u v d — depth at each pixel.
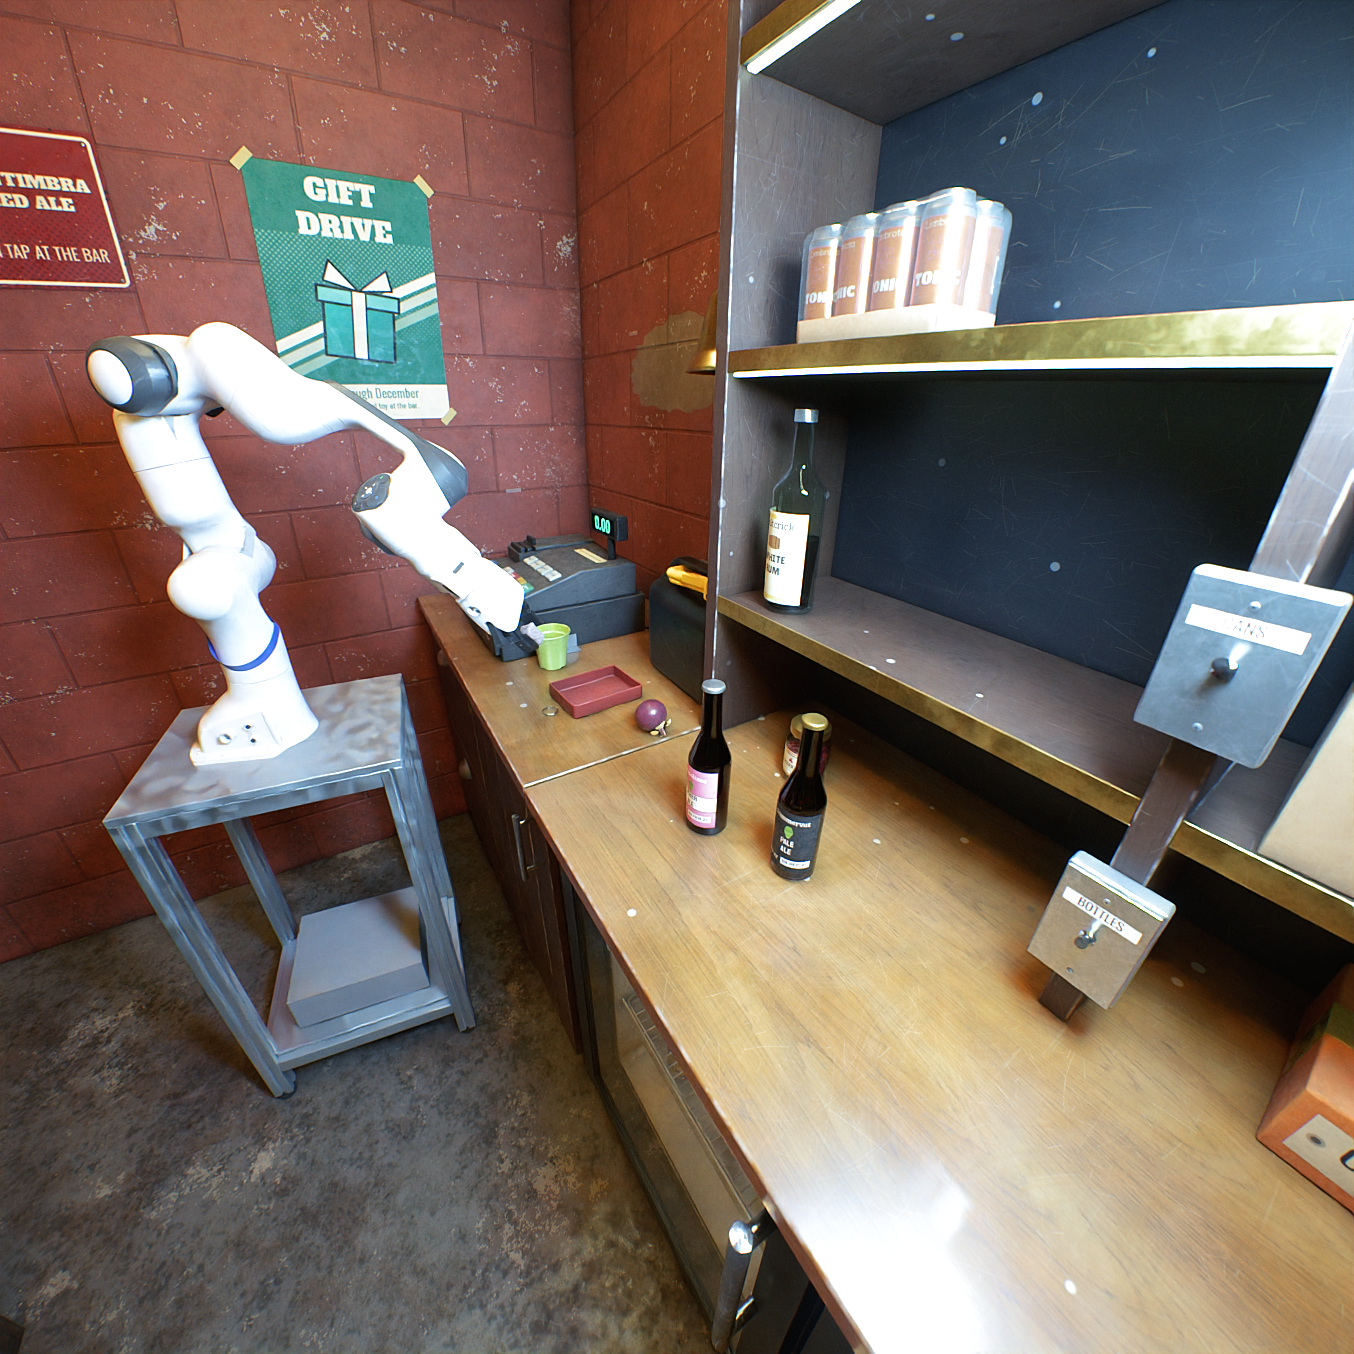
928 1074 0.478
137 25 0.977
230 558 0.858
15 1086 1.154
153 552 1.319
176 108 1.053
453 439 1.617
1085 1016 0.522
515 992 1.455
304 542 1.502
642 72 1.159
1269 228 0.448
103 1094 1.157
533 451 1.760
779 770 0.909
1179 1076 0.466
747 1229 0.429
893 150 0.724
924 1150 0.423
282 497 1.433
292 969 1.231
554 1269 0.943
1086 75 0.527
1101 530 0.625
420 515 0.734
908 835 0.768
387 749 1.011
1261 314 0.307
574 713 1.042
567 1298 0.907
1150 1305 0.333
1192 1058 0.480
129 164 1.048
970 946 0.602
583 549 1.491
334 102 1.185
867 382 0.855
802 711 1.086
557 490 1.853
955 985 0.558
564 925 1.035
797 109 0.655
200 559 0.817
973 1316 0.333
